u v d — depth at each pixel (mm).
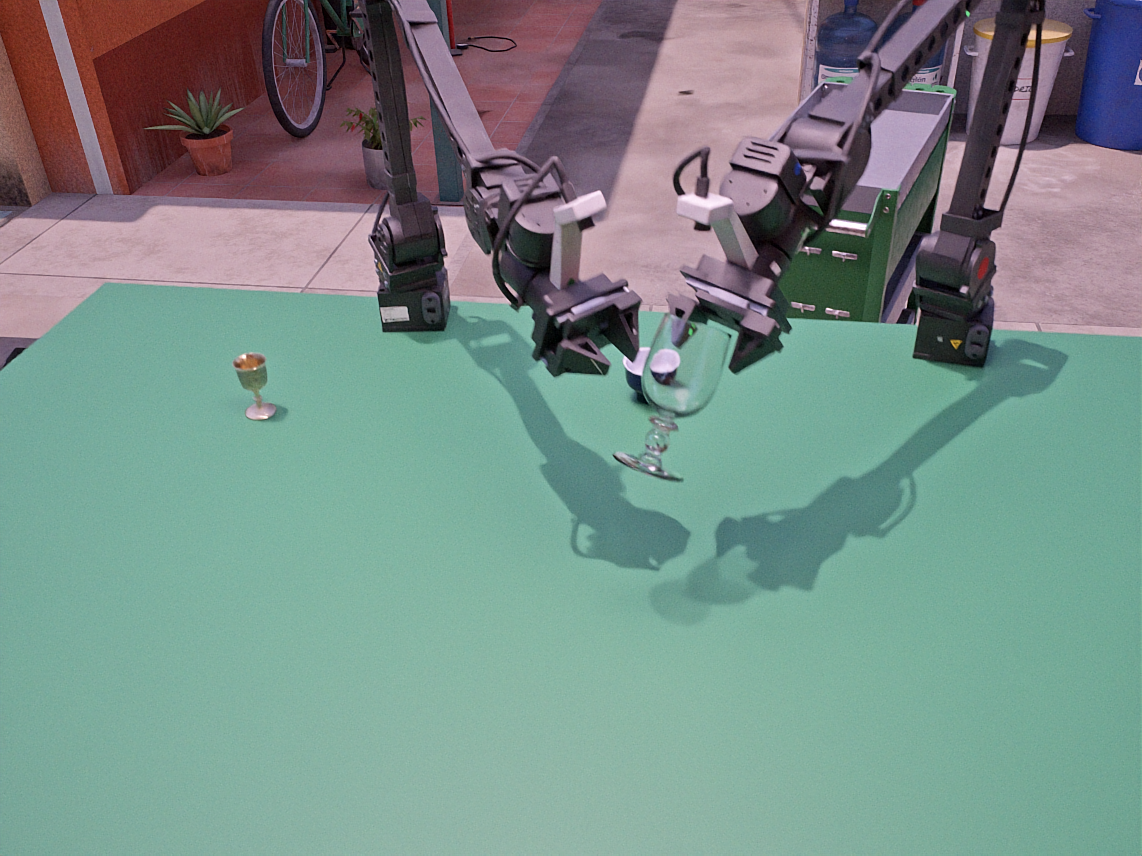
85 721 1009
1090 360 1493
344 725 994
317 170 4617
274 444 1382
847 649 1054
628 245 3882
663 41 6198
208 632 1101
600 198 979
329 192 4401
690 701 1005
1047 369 1476
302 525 1242
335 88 5618
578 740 972
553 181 1052
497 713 1001
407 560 1185
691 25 6482
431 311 1594
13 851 895
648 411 1419
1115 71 4368
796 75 5560
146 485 1316
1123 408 1391
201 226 4144
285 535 1228
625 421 1401
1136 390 1426
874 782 925
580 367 1045
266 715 1007
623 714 995
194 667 1061
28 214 4295
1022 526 1201
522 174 1137
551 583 1146
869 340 1558
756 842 880
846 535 1197
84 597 1151
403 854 881
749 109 5125
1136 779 920
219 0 5069
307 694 1027
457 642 1078
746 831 889
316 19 4998
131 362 1570
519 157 1120
